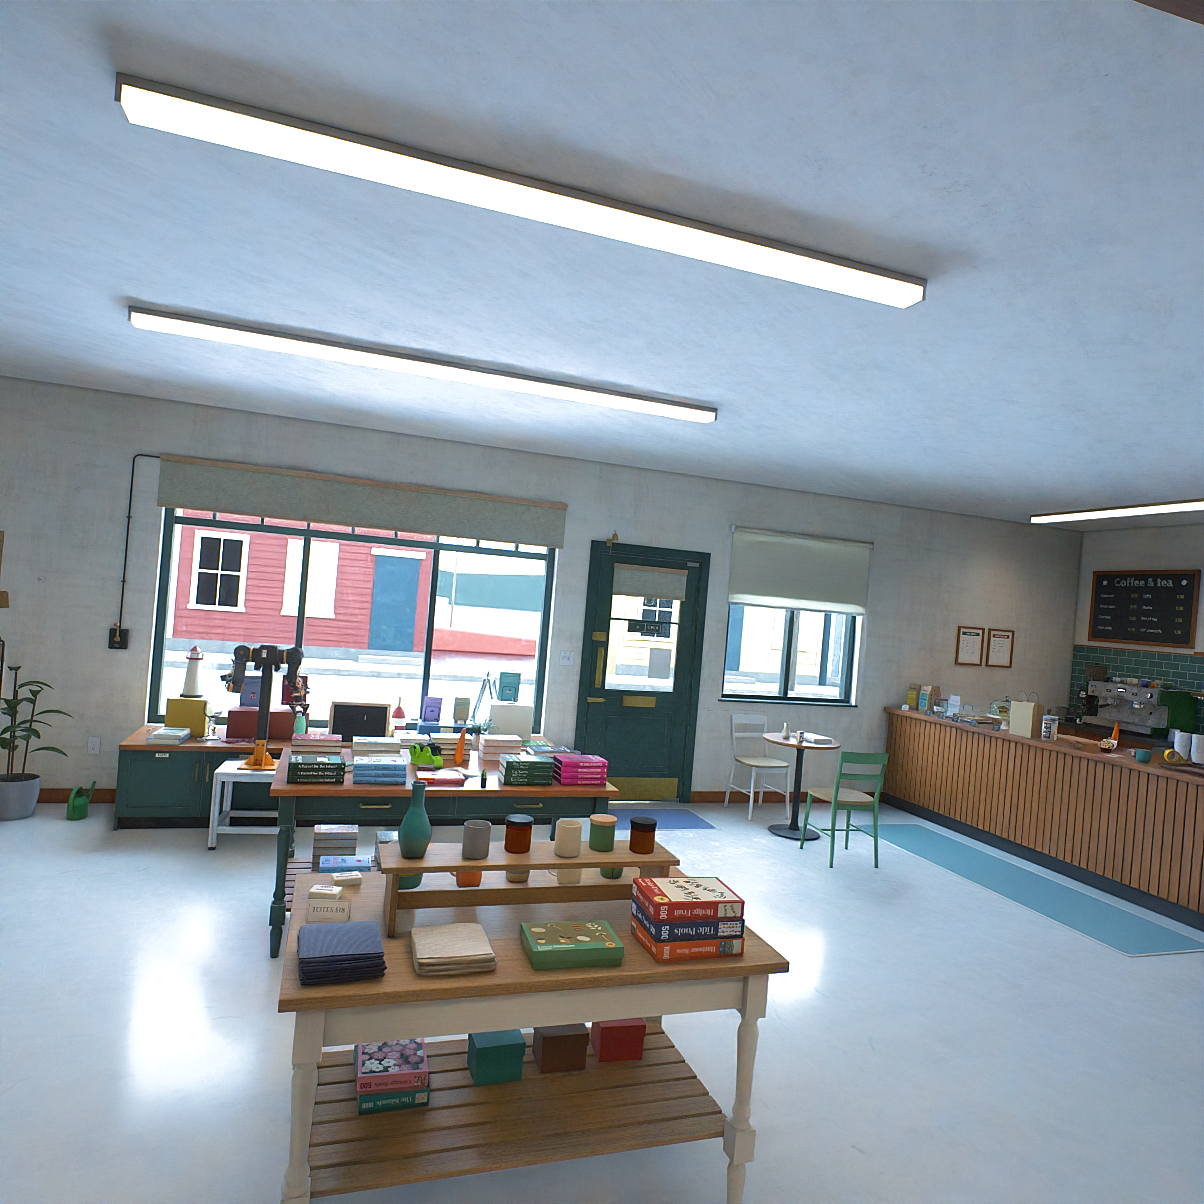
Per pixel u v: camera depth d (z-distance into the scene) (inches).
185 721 210.60
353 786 140.47
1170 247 91.72
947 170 80.15
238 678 193.91
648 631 268.25
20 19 69.17
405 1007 74.96
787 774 262.60
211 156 89.33
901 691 301.26
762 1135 101.14
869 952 160.72
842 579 290.85
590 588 260.21
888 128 74.21
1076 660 325.61
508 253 108.12
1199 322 111.78
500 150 83.28
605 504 261.75
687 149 80.28
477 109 76.56
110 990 122.55
